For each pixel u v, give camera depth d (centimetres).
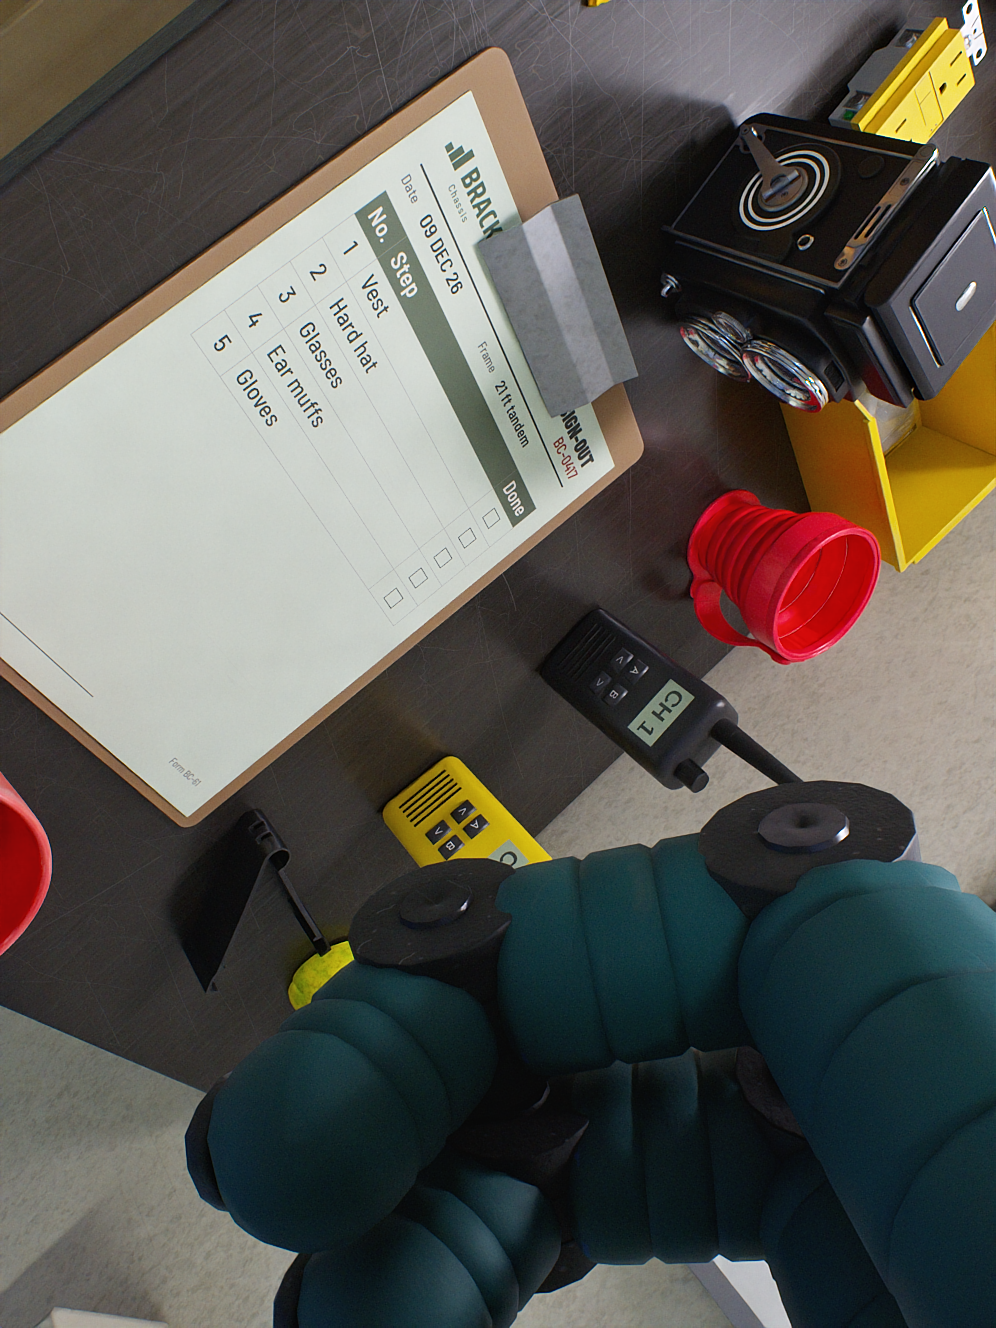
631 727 58.4
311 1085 6.9
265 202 41.8
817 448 64.6
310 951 65.7
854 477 63.6
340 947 66.2
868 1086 5.7
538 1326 56.1
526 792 69.7
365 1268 7.3
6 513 41.8
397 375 48.4
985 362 63.2
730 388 61.4
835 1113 5.9
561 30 44.9
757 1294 51.5
